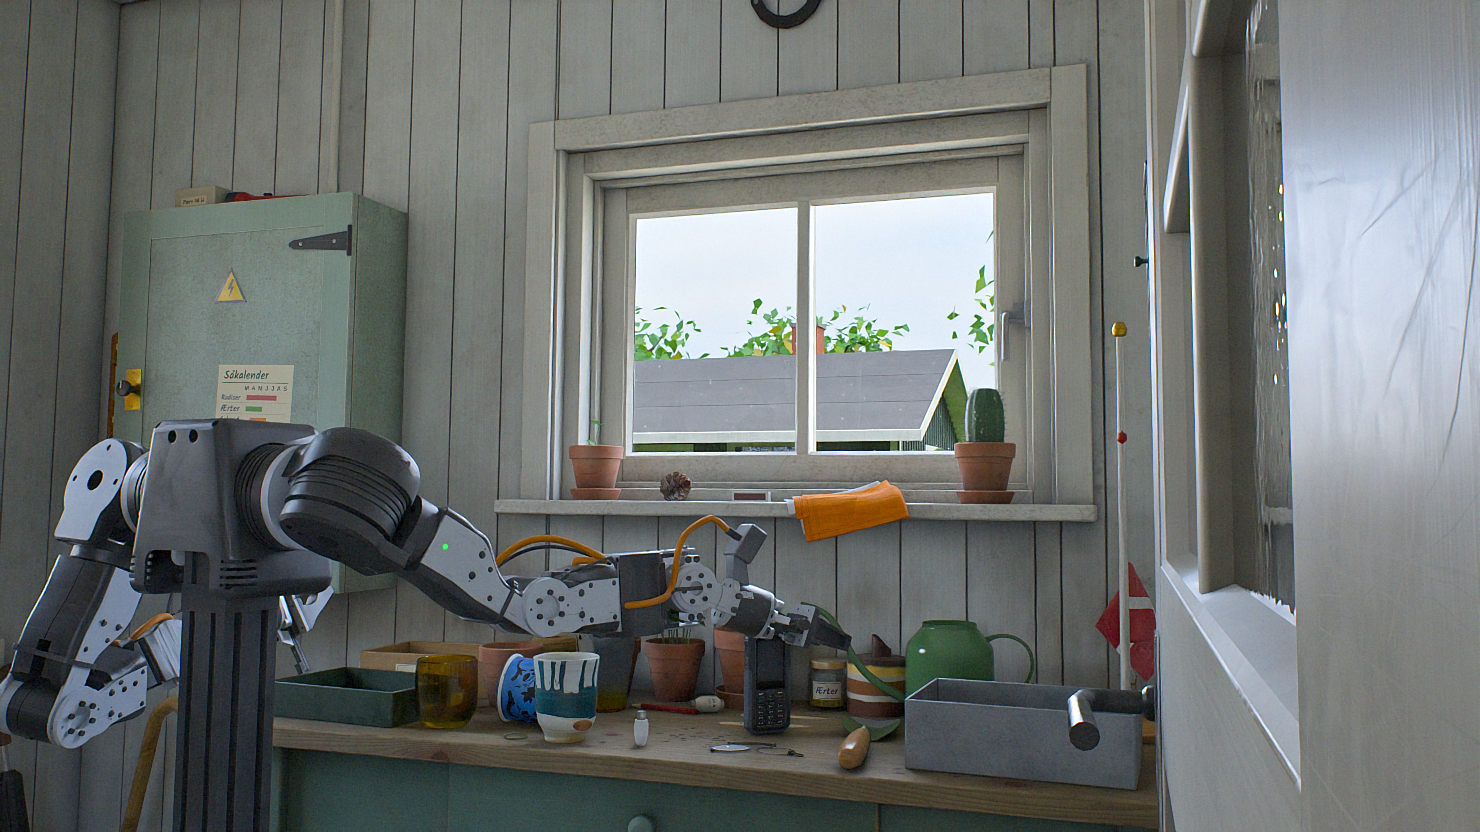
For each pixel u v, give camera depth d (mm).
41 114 2065
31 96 2046
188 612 1086
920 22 1719
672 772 1283
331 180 1998
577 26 1906
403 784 1436
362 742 1413
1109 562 1576
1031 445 1690
